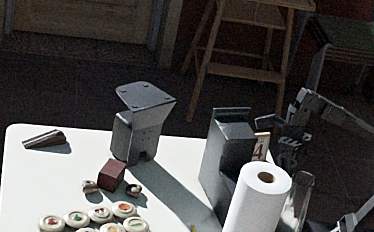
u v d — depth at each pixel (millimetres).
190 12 3930
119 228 1736
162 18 4113
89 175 1934
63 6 4186
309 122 3815
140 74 4014
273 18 3530
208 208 1877
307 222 2091
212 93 3941
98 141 2078
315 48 4050
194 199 1903
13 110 3530
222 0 3409
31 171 1915
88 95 3747
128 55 4191
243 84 4080
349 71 4132
